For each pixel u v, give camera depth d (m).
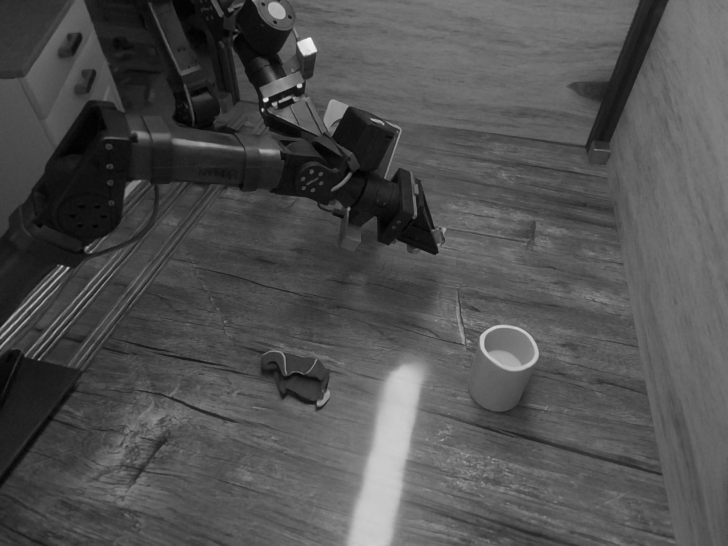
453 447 0.648
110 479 0.613
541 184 1.071
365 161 0.661
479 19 1.054
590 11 0.998
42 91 1.467
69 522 0.578
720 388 0.540
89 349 0.724
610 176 1.077
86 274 0.859
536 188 1.060
